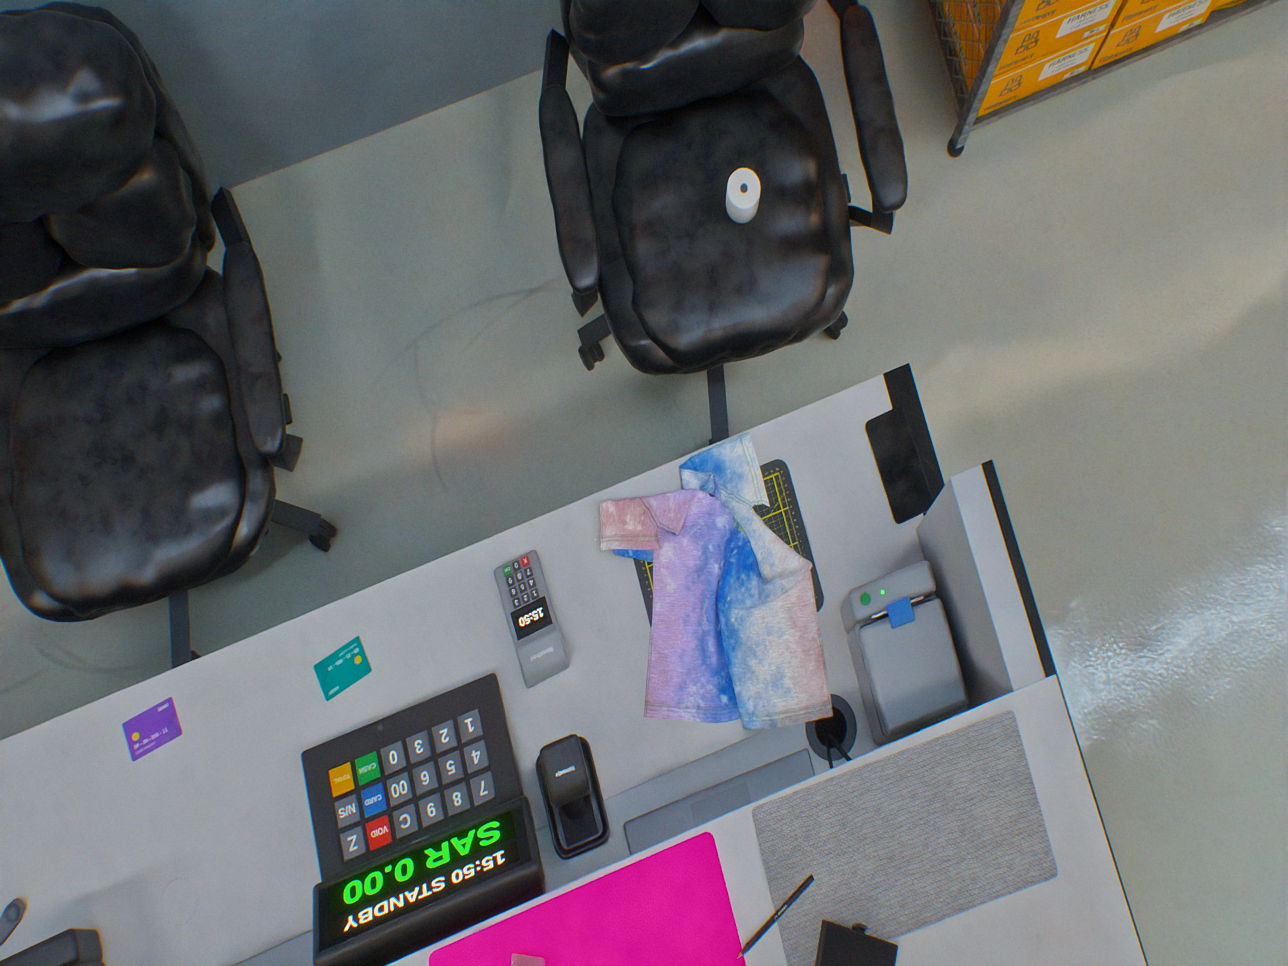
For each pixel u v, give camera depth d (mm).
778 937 2407
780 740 2765
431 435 3633
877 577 2814
